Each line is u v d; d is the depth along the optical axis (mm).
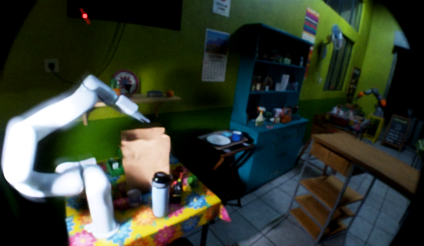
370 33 4774
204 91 1893
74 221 846
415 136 4453
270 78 2444
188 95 1793
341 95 4620
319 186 1823
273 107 2742
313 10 2599
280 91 2390
